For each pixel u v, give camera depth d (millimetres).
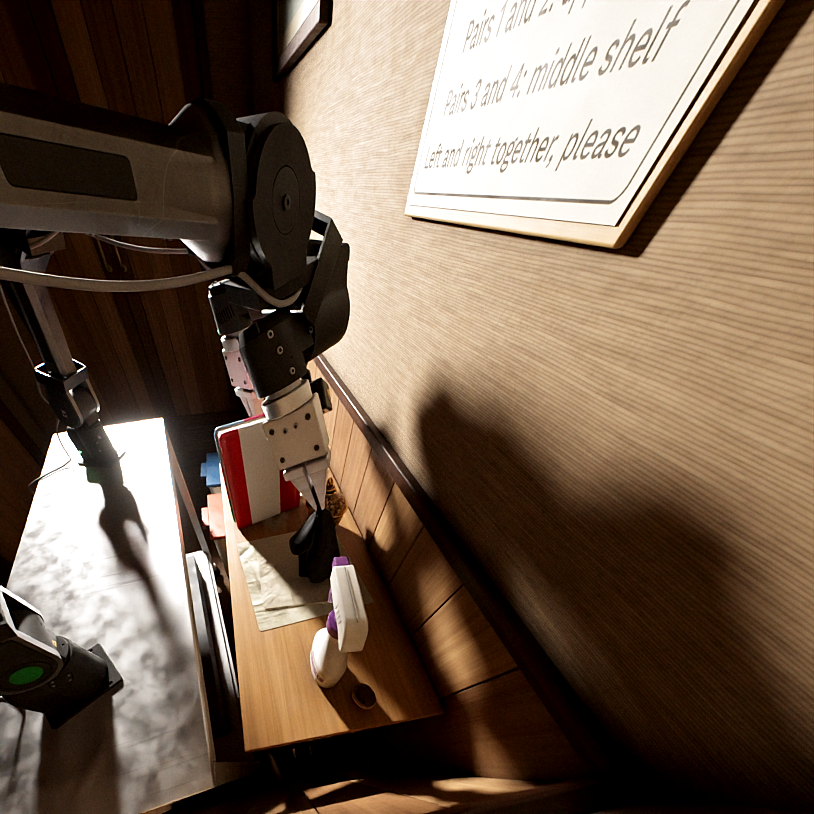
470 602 315
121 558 516
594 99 160
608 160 158
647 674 182
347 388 557
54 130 119
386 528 479
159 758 336
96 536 549
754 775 146
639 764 193
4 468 1327
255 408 522
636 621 183
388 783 439
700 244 138
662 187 146
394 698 398
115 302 1302
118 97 925
